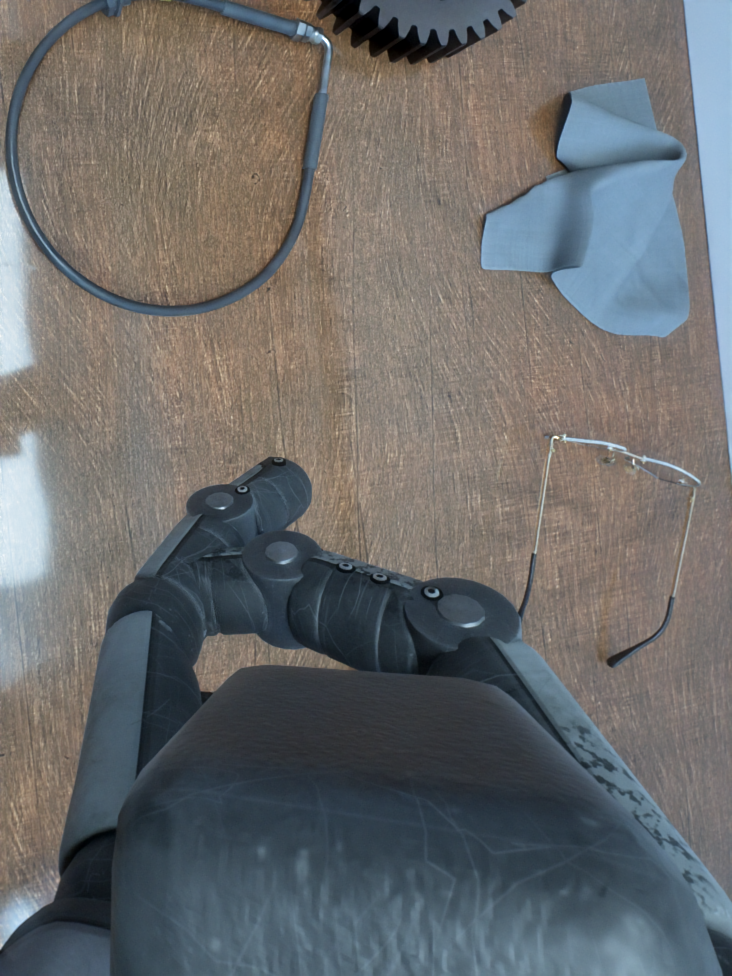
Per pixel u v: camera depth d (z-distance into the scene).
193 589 0.130
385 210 0.464
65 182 0.410
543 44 0.504
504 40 0.496
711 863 0.505
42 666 0.393
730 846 0.511
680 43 0.538
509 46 0.496
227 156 0.437
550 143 0.501
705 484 0.522
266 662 0.427
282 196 0.445
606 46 0.519
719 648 0.517
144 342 0.417
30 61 0.395
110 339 0.412
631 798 0.078
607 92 0.515
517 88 0.496
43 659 0.393
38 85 0.409
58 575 0.398
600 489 0.497
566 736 0.086
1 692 0.387
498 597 0.111
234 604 0.129
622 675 0.494
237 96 0.441
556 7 0.509
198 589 0.131
